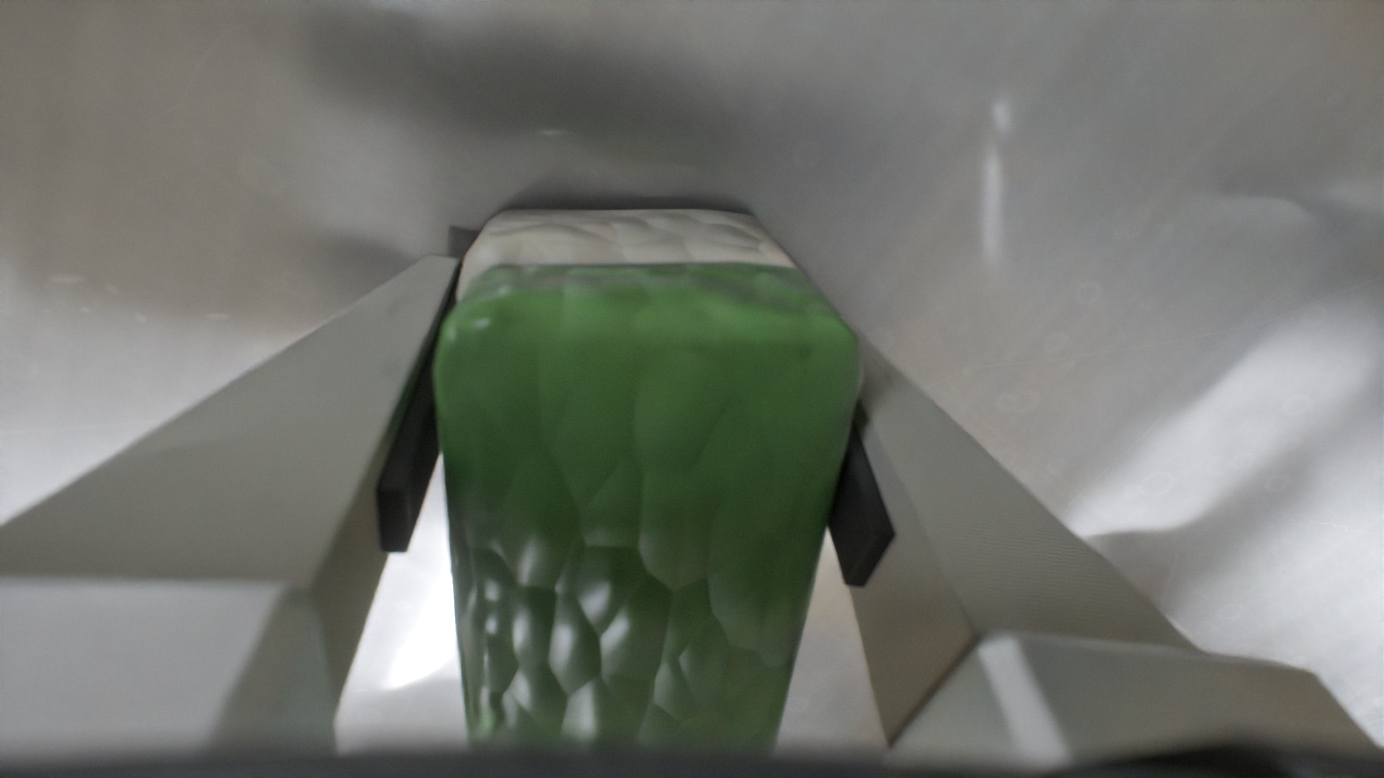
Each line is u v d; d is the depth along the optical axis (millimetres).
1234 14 73
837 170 77
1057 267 85
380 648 110
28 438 87
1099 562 55
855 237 81
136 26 67
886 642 57
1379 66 77
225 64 69
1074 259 85
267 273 79
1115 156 79
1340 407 99
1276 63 76
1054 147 78
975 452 64
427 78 70
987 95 75
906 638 54
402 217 77
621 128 74
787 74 72
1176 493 105
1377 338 94
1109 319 90
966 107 75
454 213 77
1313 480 105
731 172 77
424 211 77
